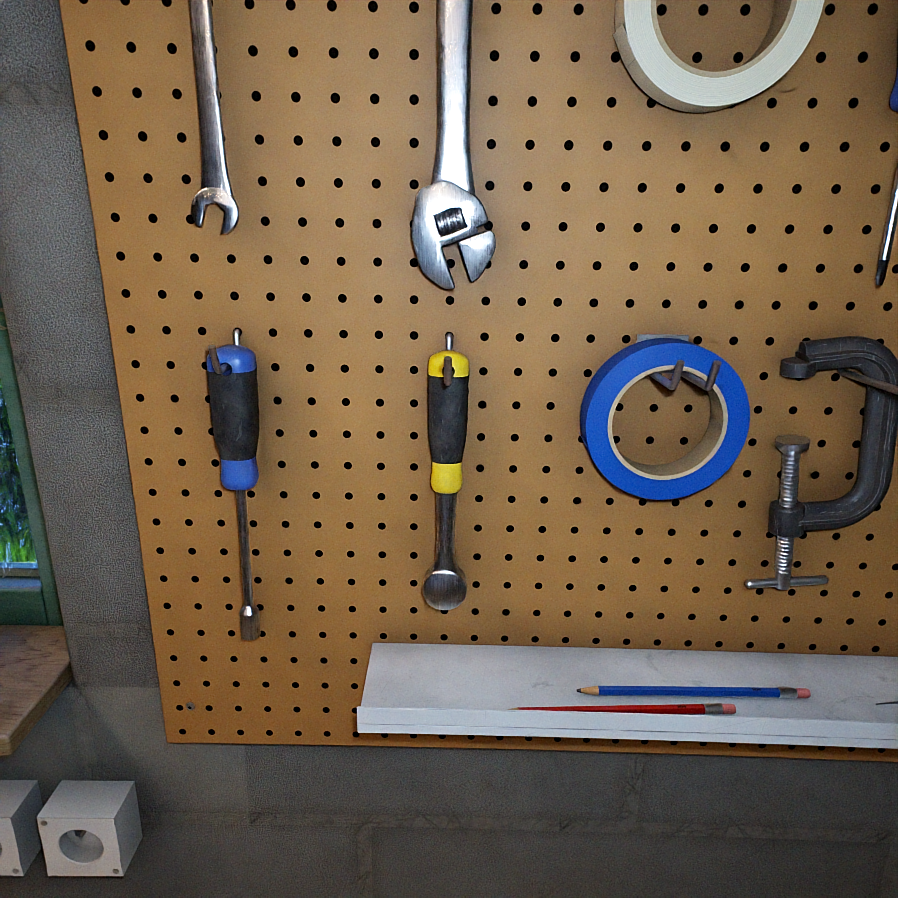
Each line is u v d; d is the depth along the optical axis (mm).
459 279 505
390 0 450
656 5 449
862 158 477
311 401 537
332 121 473
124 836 672
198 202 469
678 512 563
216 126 456
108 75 466
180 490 562
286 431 545
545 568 581
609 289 506
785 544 549
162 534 575
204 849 717
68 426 571
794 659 596
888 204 486
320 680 620
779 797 686
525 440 545
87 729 670
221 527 573
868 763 671
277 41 458
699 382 464
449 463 521
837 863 711
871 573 578
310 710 631
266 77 465
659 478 512
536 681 562
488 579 585
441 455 519
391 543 576
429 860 719
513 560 579
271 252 501
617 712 524
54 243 525
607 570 581
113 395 562
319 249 500
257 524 571
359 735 639
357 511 566
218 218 494
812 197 485
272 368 529
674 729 512
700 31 453
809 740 513
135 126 476
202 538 576
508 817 699
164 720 636
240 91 468
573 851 712
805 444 517
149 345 524
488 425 541
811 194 484
